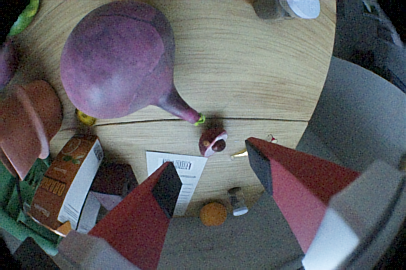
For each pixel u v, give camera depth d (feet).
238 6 0.213
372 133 0.975
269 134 0.522
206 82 0.357
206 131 0.426
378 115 0.790
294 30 0.248
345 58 2.031
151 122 0.418
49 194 0.169
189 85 0.357
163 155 0.516
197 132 0.469
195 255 0.858
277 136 0.537
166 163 0.254
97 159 0.405
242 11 0.224
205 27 0.253
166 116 0.412
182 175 0.617
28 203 0.165
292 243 0.863
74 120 0.346
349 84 1.354
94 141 0.389
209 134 0.405
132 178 0.548
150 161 0.528
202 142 0.409
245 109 0.431
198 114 0.293
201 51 0.297
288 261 0.718
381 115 0.717
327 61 0.306
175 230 1.038
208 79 0.352
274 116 0.463
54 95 0.239
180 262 0.794
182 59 0.305
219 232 1.043
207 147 0.392
